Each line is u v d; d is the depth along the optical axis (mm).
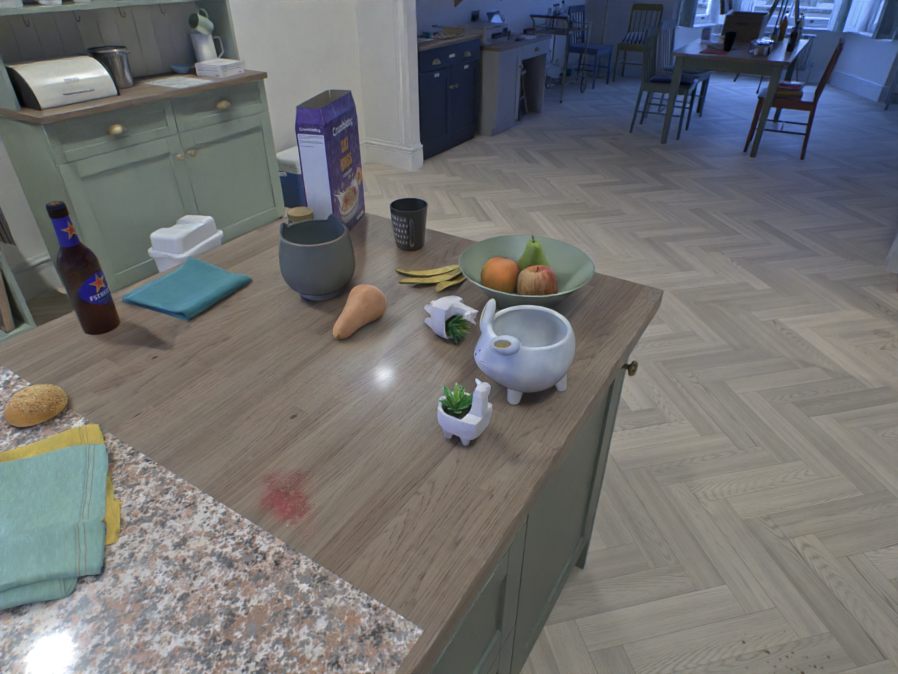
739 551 1704
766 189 4264
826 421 2174
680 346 2580
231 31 3130
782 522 1791
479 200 4059
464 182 4368
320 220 1112
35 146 2467
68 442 766
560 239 3521
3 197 2693
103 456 748
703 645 1474
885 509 1833
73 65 2537
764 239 3531
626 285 1160
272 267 1220
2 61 2319
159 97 2707
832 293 2981
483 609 845
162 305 1068
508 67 5260
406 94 4287
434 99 4637
